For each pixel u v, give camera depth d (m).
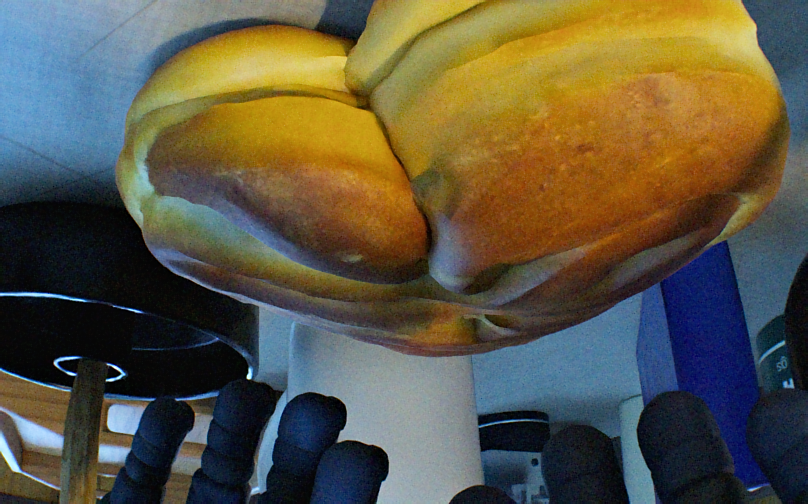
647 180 0.111
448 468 0.237
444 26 0.114
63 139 0.170
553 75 0.105
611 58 0.104
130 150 0.138
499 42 0.106
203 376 0.283
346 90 0.133
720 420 0.193
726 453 0.097
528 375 0.382
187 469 0.625
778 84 0.115
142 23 0.136
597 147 0.107
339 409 0.156
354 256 0.130
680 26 0.104
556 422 0.507
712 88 0.104
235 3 0.134
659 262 0.136
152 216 0.140
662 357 0.235
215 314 0.212
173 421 0.156
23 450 0.585
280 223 0.123
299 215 0.123
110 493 0.162
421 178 0.127
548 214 0.115
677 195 0.115
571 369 0.377
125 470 0.159
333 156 0.121
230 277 0.162
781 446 0.080
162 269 0.201
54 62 0.143
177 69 0.129
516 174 0.110
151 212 0.140
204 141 0.121
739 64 0.107
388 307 0.166
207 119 0.122
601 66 0.104
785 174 0.200
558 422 0.507
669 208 0.120
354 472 0.134
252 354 0.232
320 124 0.122
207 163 0.119
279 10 0.136
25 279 0.181
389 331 0.171
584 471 0.110
